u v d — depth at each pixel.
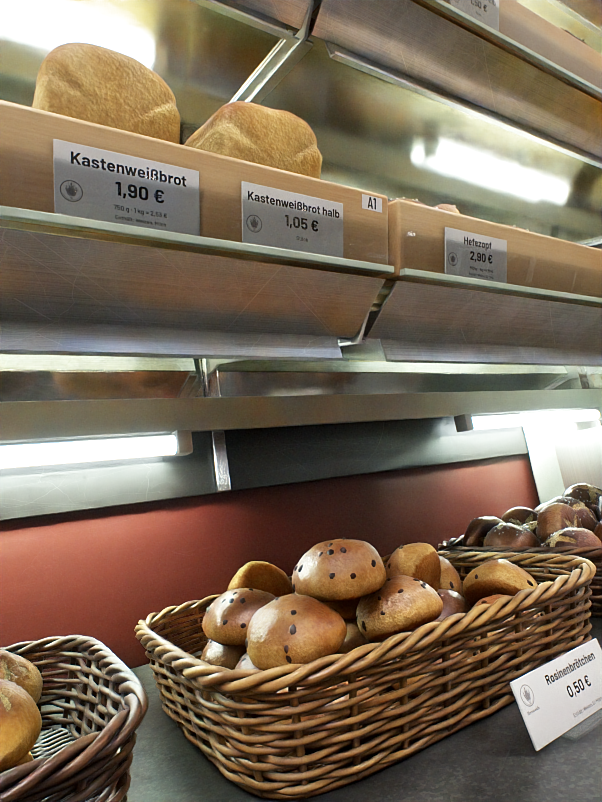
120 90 0.350
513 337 0.595
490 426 1.087
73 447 0.652
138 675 0.644
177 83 0.648
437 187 1.000
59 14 0.526
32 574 0.657
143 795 0.360
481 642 0.395
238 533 0.813
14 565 0.649
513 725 0.381
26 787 0.231
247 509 0.831
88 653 0.470
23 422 0.653
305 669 0.322
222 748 0.355
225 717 0.343
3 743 0.292
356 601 0.518
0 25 0.541
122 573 0.712
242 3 0.514
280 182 0.381
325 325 0.454
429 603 0.459
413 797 0.312
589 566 0.503
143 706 0.308
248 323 0.416
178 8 0.519
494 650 0.404
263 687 0.321
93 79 0.340
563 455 1.147
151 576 0.730
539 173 0.937
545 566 0.575
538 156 0.866
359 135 0.788
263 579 0.622
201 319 0.394
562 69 0.712
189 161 0.343
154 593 0.727
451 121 0.748
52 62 0.329
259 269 0.380
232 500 0.821
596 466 1.084
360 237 0.422
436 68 0.642
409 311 0.485
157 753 0.422
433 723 0.386
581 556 0.595
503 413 1.170
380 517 0.964
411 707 0.356
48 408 0.673
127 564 0.718
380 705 0.348
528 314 0.571
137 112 0.358
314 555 0.469
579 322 0.630
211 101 0.690
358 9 0.558
